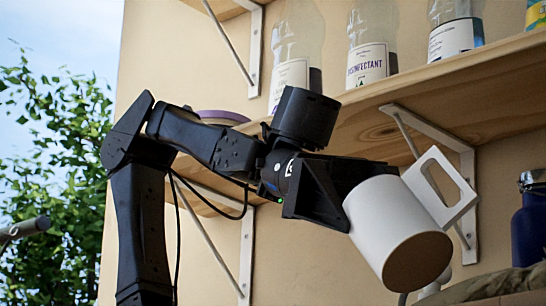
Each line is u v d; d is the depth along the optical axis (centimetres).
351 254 191.2
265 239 203.9
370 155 186.1
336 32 207.8
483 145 181.4
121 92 240.6
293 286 196.9
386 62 180.7
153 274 170.6
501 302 104.6
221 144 162.8
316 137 154.1
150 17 241.9
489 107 169.6
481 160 180.8
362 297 187.3
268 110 192.5
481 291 119.4
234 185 199.0
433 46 174.8
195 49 230.1
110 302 224.0
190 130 169.6
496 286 117.8
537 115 171.4
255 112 214.6
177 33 235.0
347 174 149.3
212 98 222.9
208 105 223.1
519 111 170.4
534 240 142.2
